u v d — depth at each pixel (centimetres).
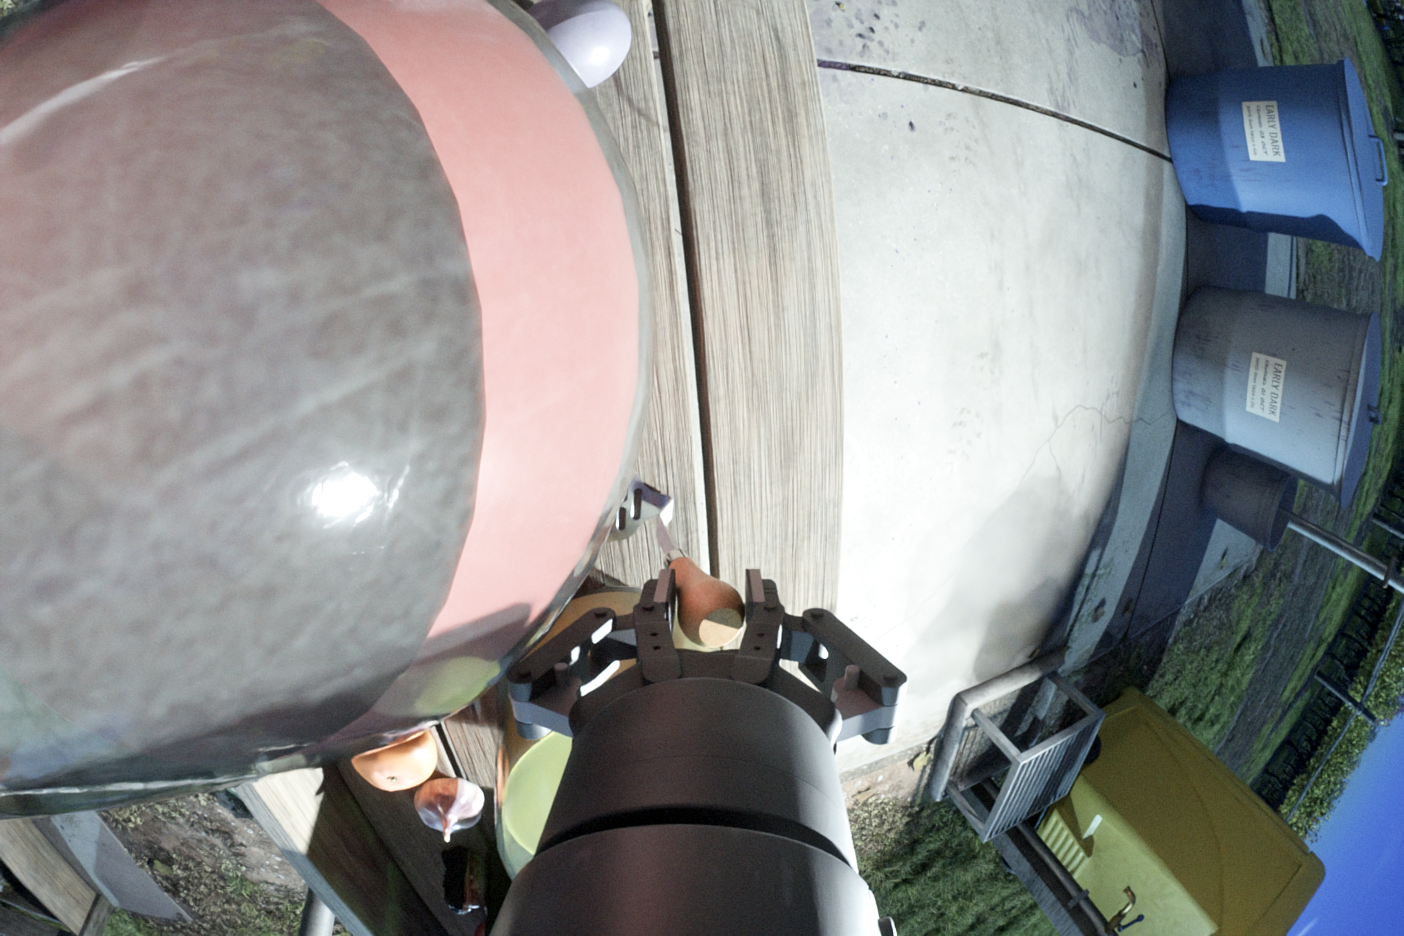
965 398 107.8
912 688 135.3
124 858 117.5
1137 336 111.7
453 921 52.3
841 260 93.6
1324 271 125.0
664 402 35.8
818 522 41.0
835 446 39.1
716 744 11.1
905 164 88.6
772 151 31.2
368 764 36.2
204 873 122.2
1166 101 87.1
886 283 96.4
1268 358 81.4
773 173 31.8
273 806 30.7
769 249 33.5
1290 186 58.5
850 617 121.8
